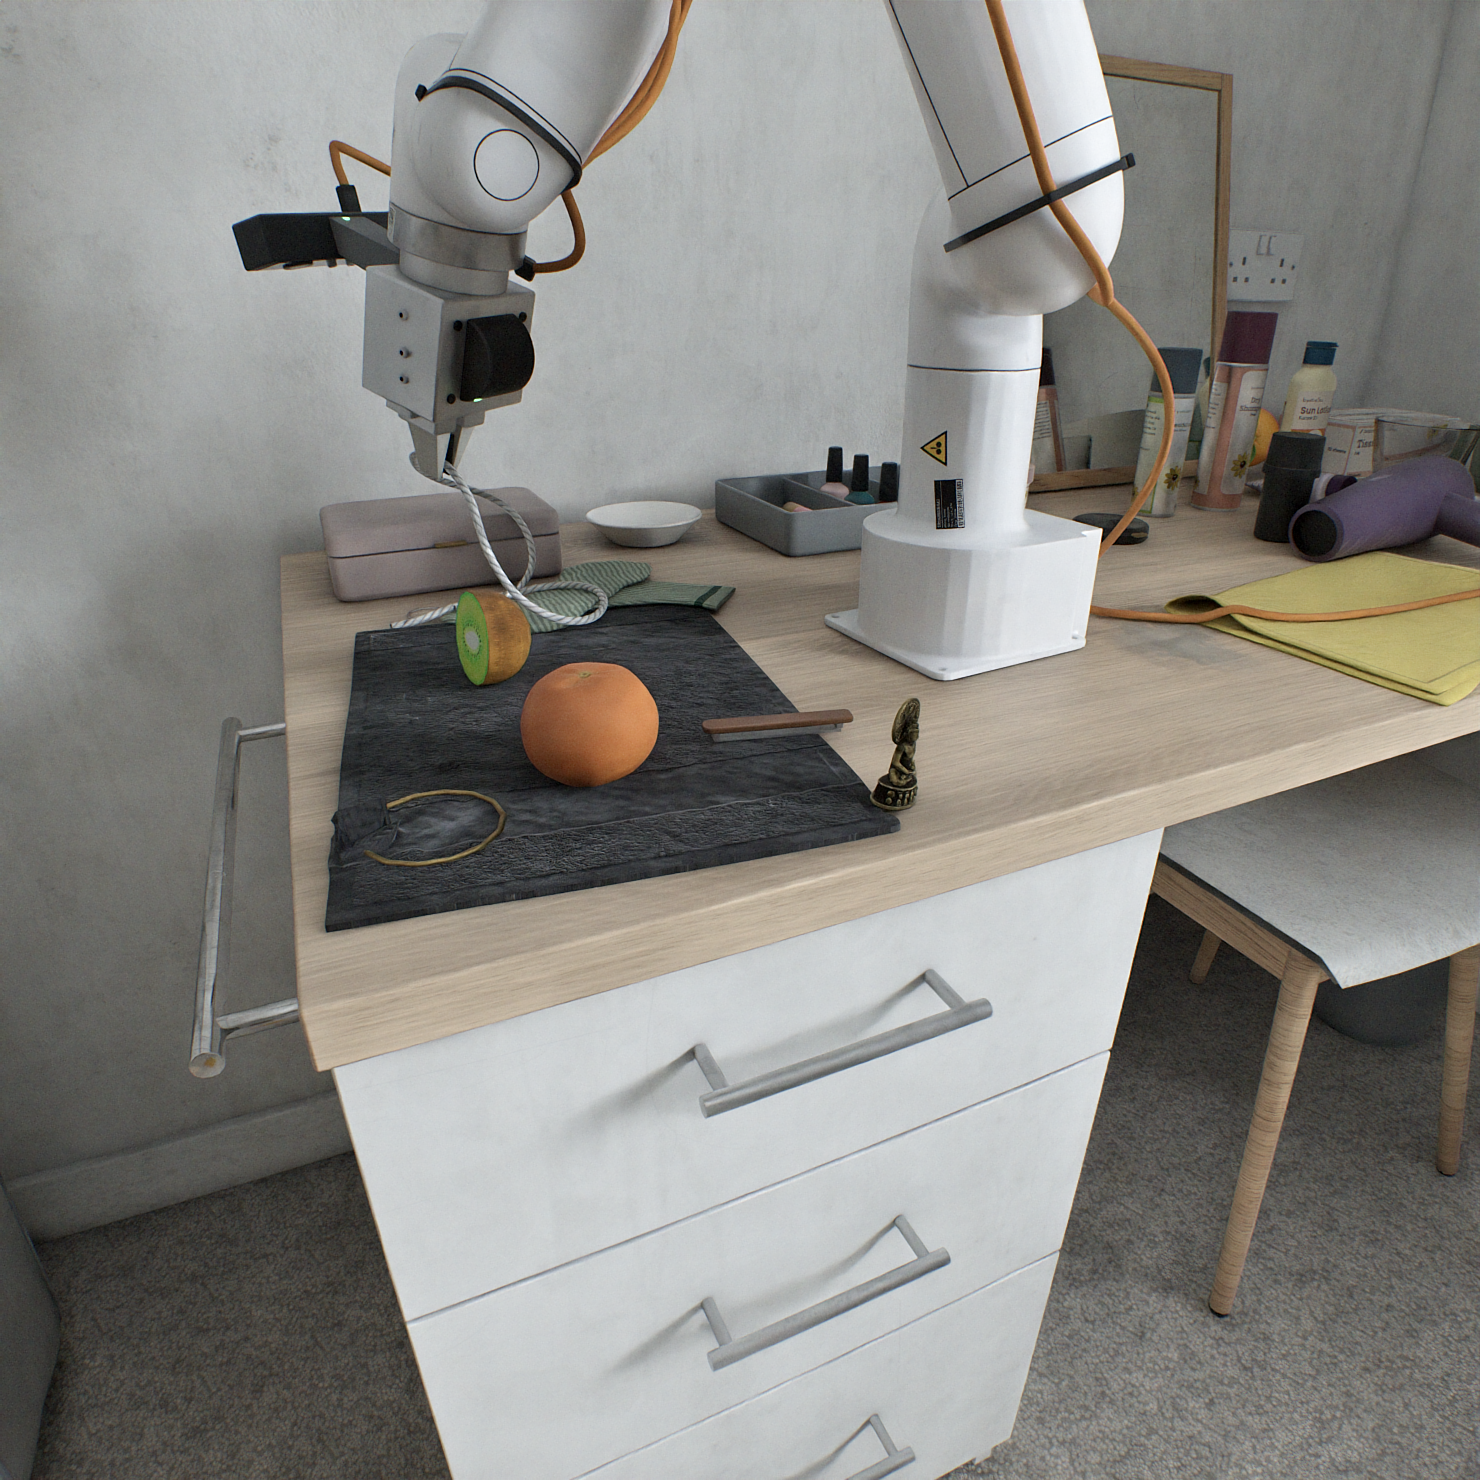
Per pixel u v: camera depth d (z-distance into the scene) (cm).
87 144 68.9
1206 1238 104.4
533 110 43.6
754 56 85.8
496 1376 47.7
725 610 69.5
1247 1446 84.4
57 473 76.8
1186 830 96.7
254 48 70.7
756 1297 54.4
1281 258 120.1
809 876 38.5
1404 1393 88.0
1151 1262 101.9
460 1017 33.9
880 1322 61.6
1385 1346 92.3
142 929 95.4
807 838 40.4
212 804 93.3
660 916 36.1
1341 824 99.3
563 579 73.9
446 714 52.2
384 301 53.0
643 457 97.3
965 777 46.1
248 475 82.9
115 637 83.7
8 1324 78.2
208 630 86.7
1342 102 115.1
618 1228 46.8
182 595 84.6
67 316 72.8
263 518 84.9
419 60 46.0
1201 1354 92.5
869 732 50.7
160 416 78.3
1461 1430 84.6
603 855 39.3
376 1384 90.4
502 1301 45.5
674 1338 52.7
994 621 57.8
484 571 74.7
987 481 56.0
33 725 83.6
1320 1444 84.2
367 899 36.5
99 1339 93.6
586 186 84.7
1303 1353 92.1
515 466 92.4
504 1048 39.1
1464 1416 85.7
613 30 42.8
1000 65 38.6
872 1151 53.0
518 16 41.3
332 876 37.9
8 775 84.4
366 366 55.9
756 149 89.3
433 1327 44.3
